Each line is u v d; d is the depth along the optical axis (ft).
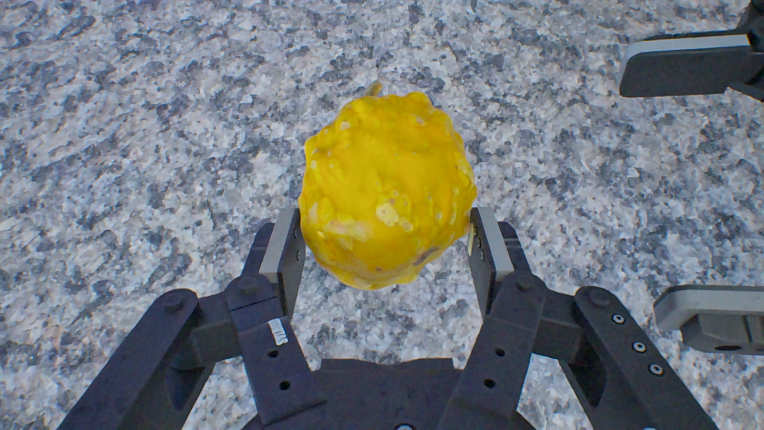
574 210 0.913
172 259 0.849
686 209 0.921
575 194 0.927
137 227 0.872
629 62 0.543
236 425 0.743
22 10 1.077
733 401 0.780
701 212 0.920
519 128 0.985
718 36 0.524
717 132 0.998
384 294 0.835
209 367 0.435
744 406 0.777
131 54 1.034
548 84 1.035
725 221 0.913
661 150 0.975
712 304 0.397
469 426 0.283
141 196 0.897
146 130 0.956
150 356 0.357
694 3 1.151
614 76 1.050
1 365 0.768
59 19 1.069
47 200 0.888
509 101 1.012
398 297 0.834
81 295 0.818
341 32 1.076
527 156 0.958
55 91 0.989
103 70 1.014
